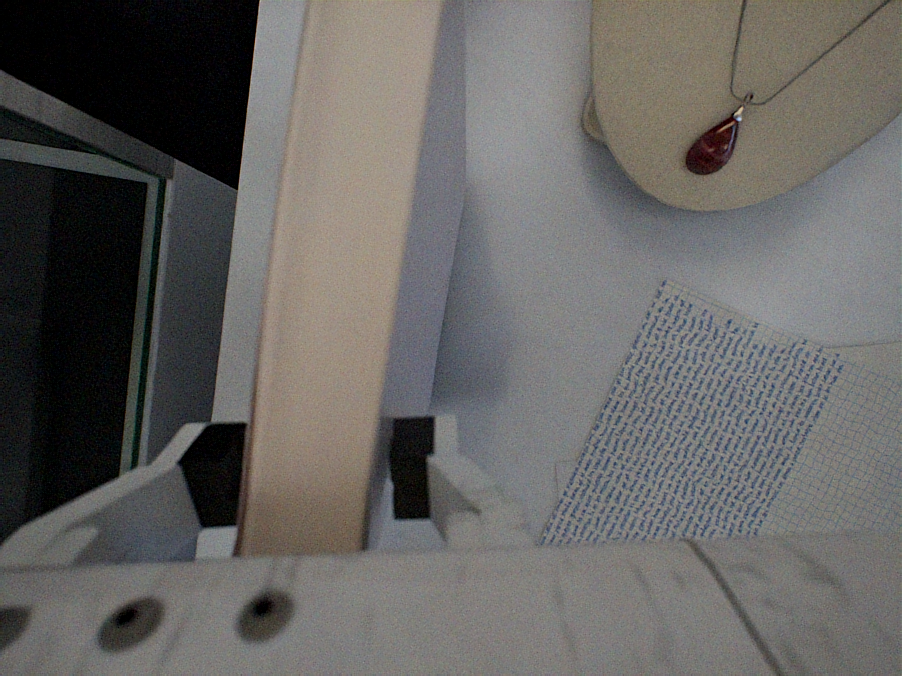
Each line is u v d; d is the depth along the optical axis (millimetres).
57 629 52
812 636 50
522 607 54
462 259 268
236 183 1146
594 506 278
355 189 81
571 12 254
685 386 270
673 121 195
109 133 233
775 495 275
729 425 271
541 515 281
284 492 87
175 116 1134
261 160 264
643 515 277
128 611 52
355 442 86
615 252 266
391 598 55
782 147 193
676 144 200
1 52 1126
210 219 331
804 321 268
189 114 1133
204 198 320
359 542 87
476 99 259
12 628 51
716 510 276
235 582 57
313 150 81
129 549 85
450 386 275
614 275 267
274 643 50
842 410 269
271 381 85
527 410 275
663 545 62
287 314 84
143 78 1126
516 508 78
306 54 79
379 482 98
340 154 81
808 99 179
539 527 282
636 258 266
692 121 192
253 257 269
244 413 278
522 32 256
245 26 1111
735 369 270
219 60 1120
